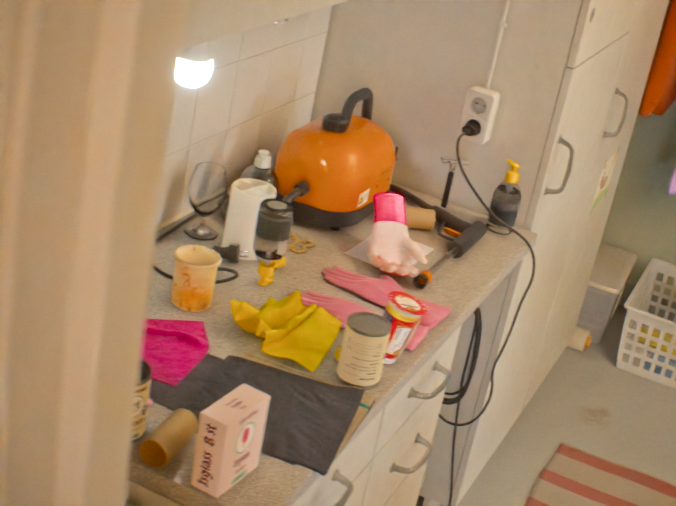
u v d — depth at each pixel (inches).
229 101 95.29
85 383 26.33
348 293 88.06
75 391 26.52
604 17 107.80
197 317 79.60
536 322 128.20
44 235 24.05
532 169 106.03
